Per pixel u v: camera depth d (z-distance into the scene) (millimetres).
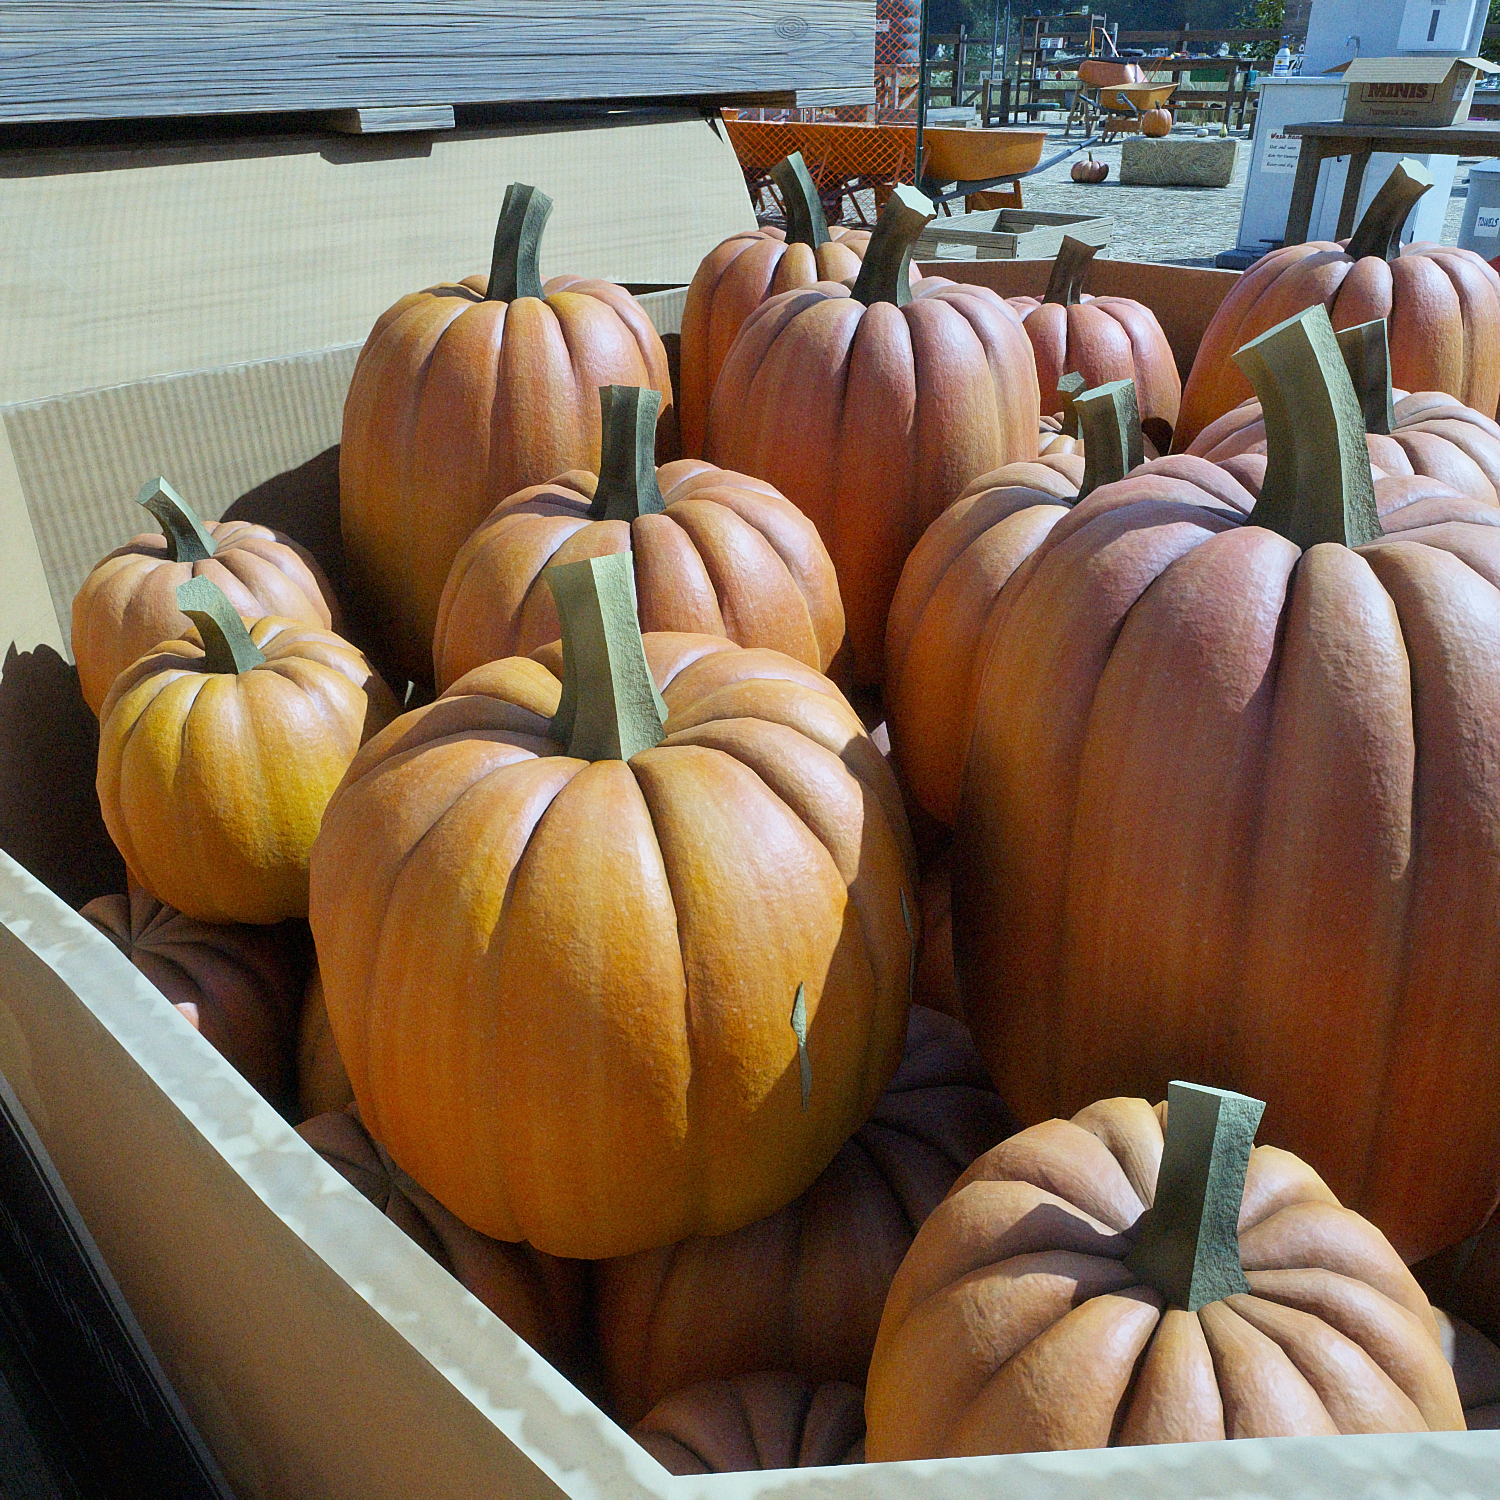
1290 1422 281
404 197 1033
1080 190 10391
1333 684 374
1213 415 1011
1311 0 16497
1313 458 424
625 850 396
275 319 951
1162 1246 316
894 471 786
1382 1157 413
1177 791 388
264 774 608
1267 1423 281
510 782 418
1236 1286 315
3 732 776
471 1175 427
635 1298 531
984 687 471
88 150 895
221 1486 362
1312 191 4508
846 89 1378
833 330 775
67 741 855
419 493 807
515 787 415
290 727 613
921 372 770
